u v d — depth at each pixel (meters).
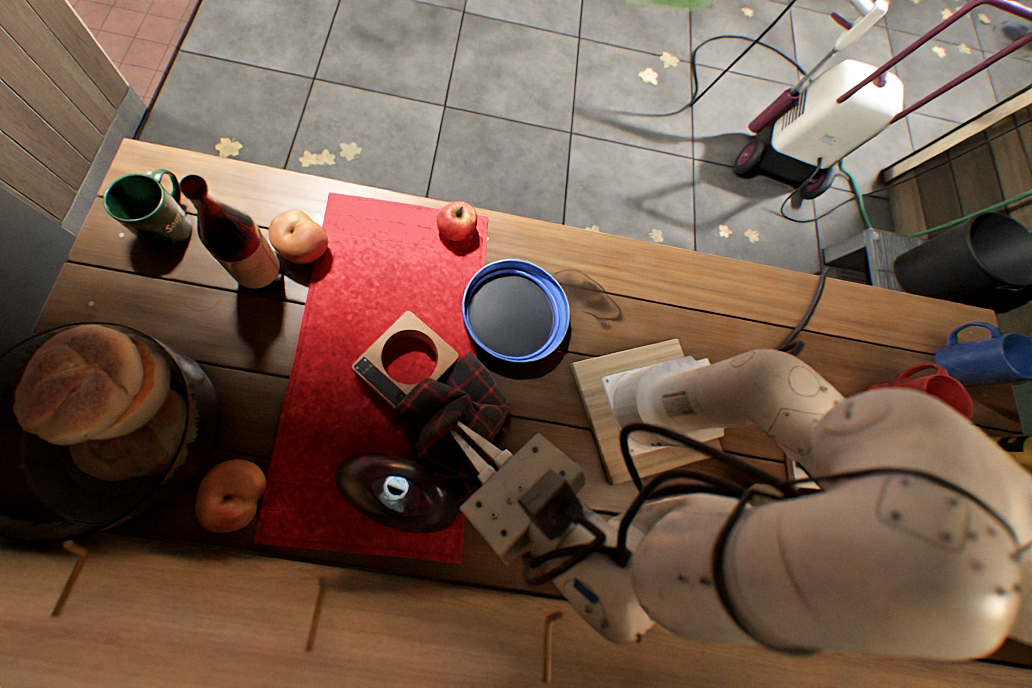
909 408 0.258
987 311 0.845
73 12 1.394
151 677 0.280
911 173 2.008
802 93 1.806
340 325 0.692
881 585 0.204
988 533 0.204
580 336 0.737
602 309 0.756
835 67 1.686
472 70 2.046
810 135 1.765
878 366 0.783
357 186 0.774
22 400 0.478
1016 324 1.560
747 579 0.257
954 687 0.513
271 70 1.922
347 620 0.420
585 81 2.102
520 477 0.470
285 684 0.297
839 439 0.276
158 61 1.874
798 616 0.236
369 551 0.603
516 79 2.059
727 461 0.299
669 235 1.892
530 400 0.694
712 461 0.698
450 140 1.914
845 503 0.232
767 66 2.270
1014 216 1.620
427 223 0.763
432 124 1.929
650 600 0.312
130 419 0.501
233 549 0.963
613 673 0.399
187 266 0.698
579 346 0.731
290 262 0.719
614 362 0.716
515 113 1.998
